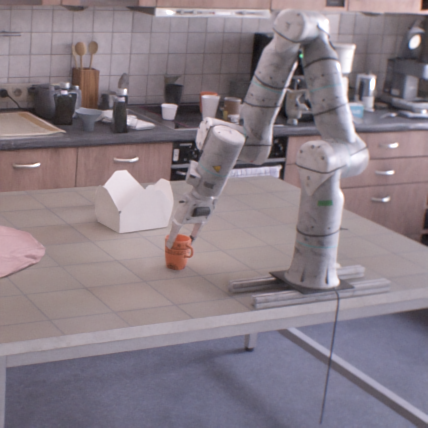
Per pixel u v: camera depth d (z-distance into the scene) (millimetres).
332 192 2886
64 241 3353
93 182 4259
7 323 2679
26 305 2806
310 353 4102
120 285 2995
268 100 2984
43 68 4639
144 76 4871
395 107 5217
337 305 2908
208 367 4359
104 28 4709
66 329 2664
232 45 5028
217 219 3689
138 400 4031
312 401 4098
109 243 3359
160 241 3409
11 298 2849
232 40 5020
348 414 4003
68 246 3307
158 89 4923
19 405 3934
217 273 3140
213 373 4305
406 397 4170
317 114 2932
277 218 3744
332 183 2877
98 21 4686
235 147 2926
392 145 4859
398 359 4535
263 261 3272
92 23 4678
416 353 4608
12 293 2885
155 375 4257
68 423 3820
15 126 4281
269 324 2909
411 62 5173
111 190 3587
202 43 4952
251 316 2860
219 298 2938
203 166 2977
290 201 3976
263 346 4602
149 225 3517
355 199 4896
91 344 2679
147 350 4494
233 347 4574
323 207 2900
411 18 5461
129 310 2814
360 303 3019
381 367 4444
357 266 3181
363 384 3805
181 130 4395
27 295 2877
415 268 3286
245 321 2857
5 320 2698
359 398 4143
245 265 3225
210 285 3036
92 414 3899
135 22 4767
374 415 4004
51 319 2722
